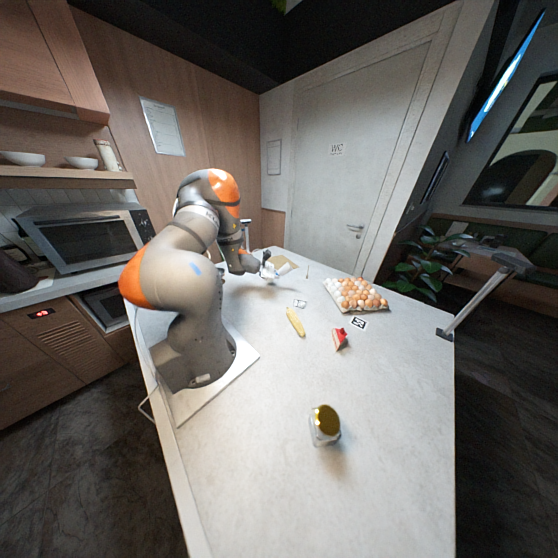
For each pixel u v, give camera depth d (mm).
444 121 946
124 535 680
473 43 761
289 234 2048
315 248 1840
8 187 806
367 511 346
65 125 968
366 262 1486
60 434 937
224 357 559
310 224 1772
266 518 334
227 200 607
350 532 324
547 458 919
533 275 1935
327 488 370
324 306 920
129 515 720
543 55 1641
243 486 369
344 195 1413
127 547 658
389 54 951
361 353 671
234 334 712
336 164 1370
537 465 895
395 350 688
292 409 497
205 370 514
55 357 911
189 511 340
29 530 682
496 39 1054
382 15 918
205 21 987
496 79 1300
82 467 834
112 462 852
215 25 1023
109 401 1082
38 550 647
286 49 1324
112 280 939
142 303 367
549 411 1118
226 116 1522
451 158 2166
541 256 2018
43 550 647
